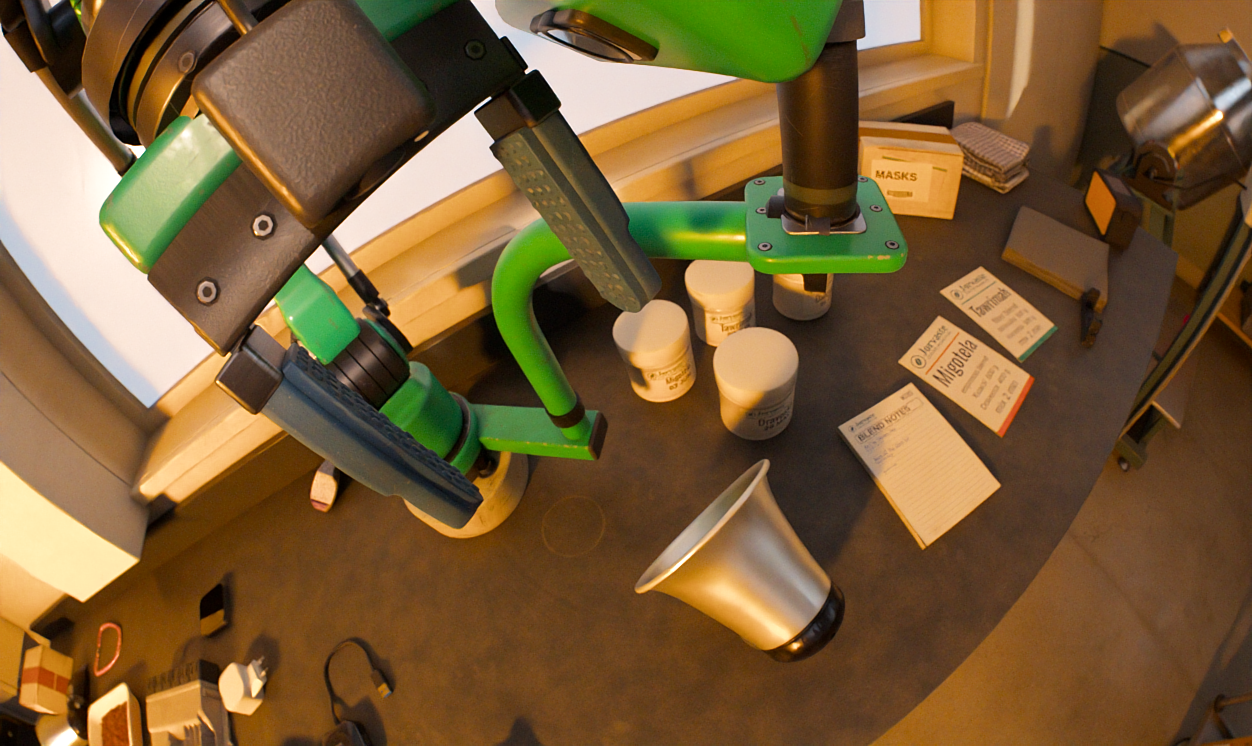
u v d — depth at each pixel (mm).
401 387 343
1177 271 1105
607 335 589
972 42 662
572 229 107
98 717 238
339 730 277
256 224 54
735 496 333
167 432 481
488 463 425
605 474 449
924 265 523
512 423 408
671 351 437
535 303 582
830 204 138
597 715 286
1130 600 577
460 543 430
